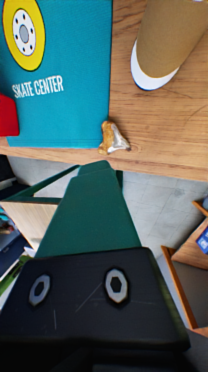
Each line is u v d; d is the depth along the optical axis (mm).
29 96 187
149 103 147
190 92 131
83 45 136
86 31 129
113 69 140
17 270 409
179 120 147
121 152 190
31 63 162
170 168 180
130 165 197
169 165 178
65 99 171
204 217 1130
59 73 157
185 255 1256
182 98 135
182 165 173
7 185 1615
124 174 1151
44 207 340
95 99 160
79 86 158
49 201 349
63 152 225
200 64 118
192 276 1219
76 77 154
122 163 200
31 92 182
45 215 362
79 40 135
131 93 147
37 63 159
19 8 136
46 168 1436
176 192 1084
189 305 967
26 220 423
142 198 1235
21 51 158
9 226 1549
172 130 154
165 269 1349
